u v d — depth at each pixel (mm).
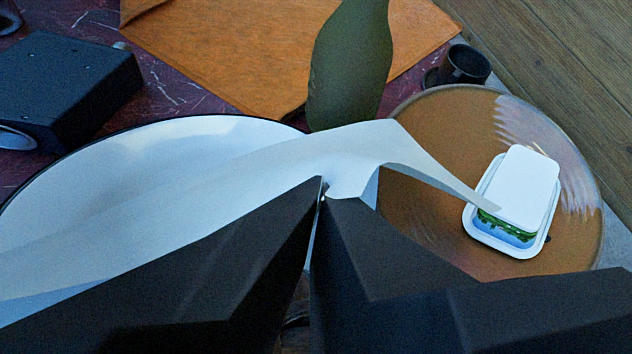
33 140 212
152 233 98
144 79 285
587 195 402
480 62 465
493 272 303
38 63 224
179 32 324
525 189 339
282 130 288
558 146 437
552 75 504
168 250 88
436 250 284
